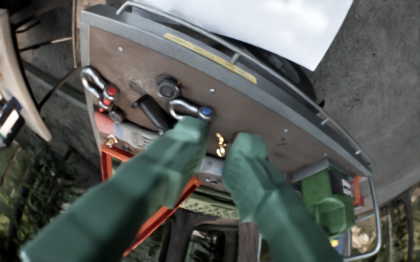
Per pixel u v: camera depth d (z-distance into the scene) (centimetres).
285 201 5.2
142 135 45.6
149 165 5.4
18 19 59.9
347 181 44.8
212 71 28.9
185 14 34.6
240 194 6.8
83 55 29.1
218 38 26.9
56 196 185.5
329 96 92.5
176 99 34.2
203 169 53.6
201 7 32.8
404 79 55.6
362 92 81.0
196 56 27.1
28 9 56.5
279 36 34.6
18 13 54.7
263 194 5.4
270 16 31.4
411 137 89.2
